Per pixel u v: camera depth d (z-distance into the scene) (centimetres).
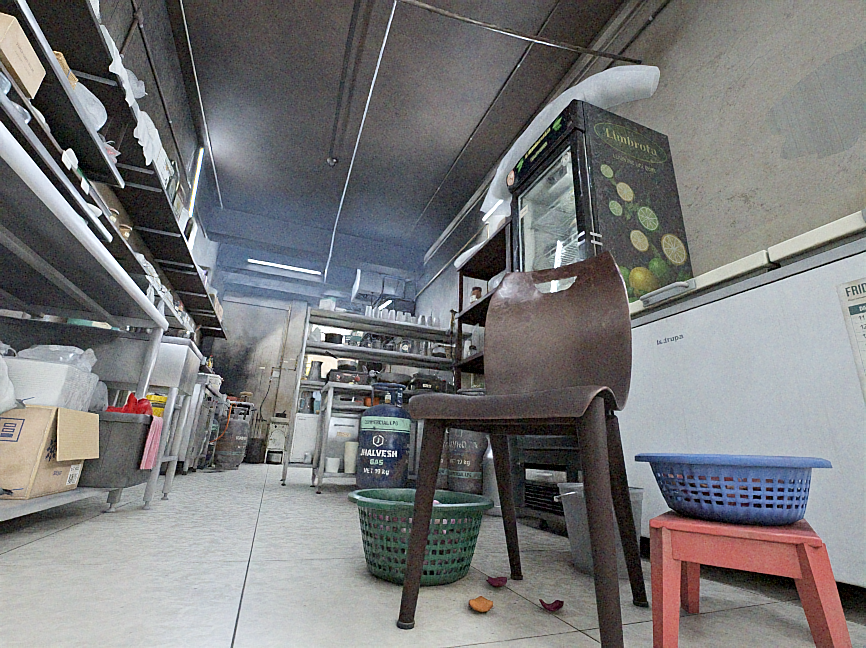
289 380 733.3
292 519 174.1
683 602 85.6
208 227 541.0
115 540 120.3
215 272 640.0
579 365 104.0
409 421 263.3
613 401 75.5
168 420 188.0
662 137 214.9
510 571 111.1
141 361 190.5
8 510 93.9
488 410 71.8
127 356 189.1
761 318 105.5
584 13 290.3
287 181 494.5
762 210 172.9
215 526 150.1
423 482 80.1
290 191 513.7
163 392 218.4
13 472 106.0
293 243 577.2
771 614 84.6
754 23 187.8
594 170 186.4
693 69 217.2
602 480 62.8
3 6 116.1
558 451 169.6
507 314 121.4
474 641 67.8
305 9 296.8
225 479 345.6
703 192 201.1
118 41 241.2
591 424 66.4
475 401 75.0
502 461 102.7
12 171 86.7
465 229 500.2
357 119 396.3
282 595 84.5
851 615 84.7
